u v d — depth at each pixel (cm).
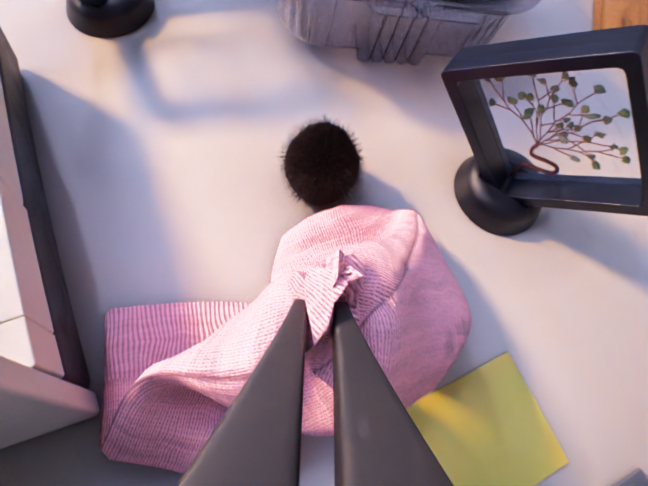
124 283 24.7
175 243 25.9
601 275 29.0
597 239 29.8
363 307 16.6
